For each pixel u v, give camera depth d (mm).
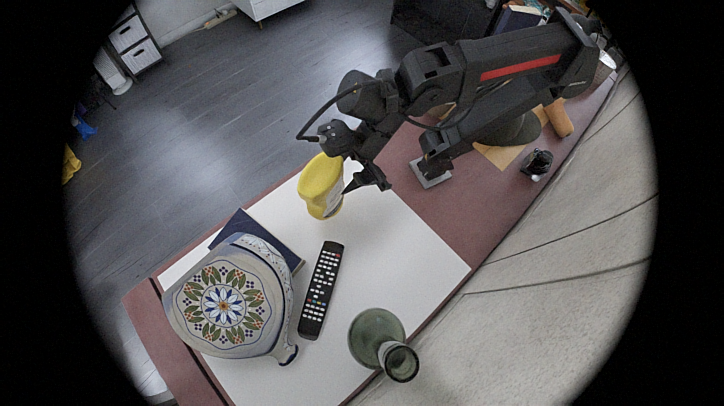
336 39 1974
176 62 1832
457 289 539
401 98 357
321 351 481
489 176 653
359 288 532
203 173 1458
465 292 497
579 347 165
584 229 300
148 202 1370
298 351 455
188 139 1549
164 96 1688
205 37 1957
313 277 516
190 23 1939
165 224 1325
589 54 300
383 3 2221
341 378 463
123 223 1312
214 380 447
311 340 486
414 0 2036
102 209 1336
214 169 1471
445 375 299
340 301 520
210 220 1348
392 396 359
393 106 358
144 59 1646
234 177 1456
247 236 432
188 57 1855
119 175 1429
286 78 1781
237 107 1661
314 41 1955
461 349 326
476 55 322
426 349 424
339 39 1975
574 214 358
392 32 2042
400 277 544
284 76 1788
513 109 424
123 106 1648
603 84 846
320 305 495
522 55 314
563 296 239
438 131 526
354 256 558
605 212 278
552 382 159
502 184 646
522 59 319
